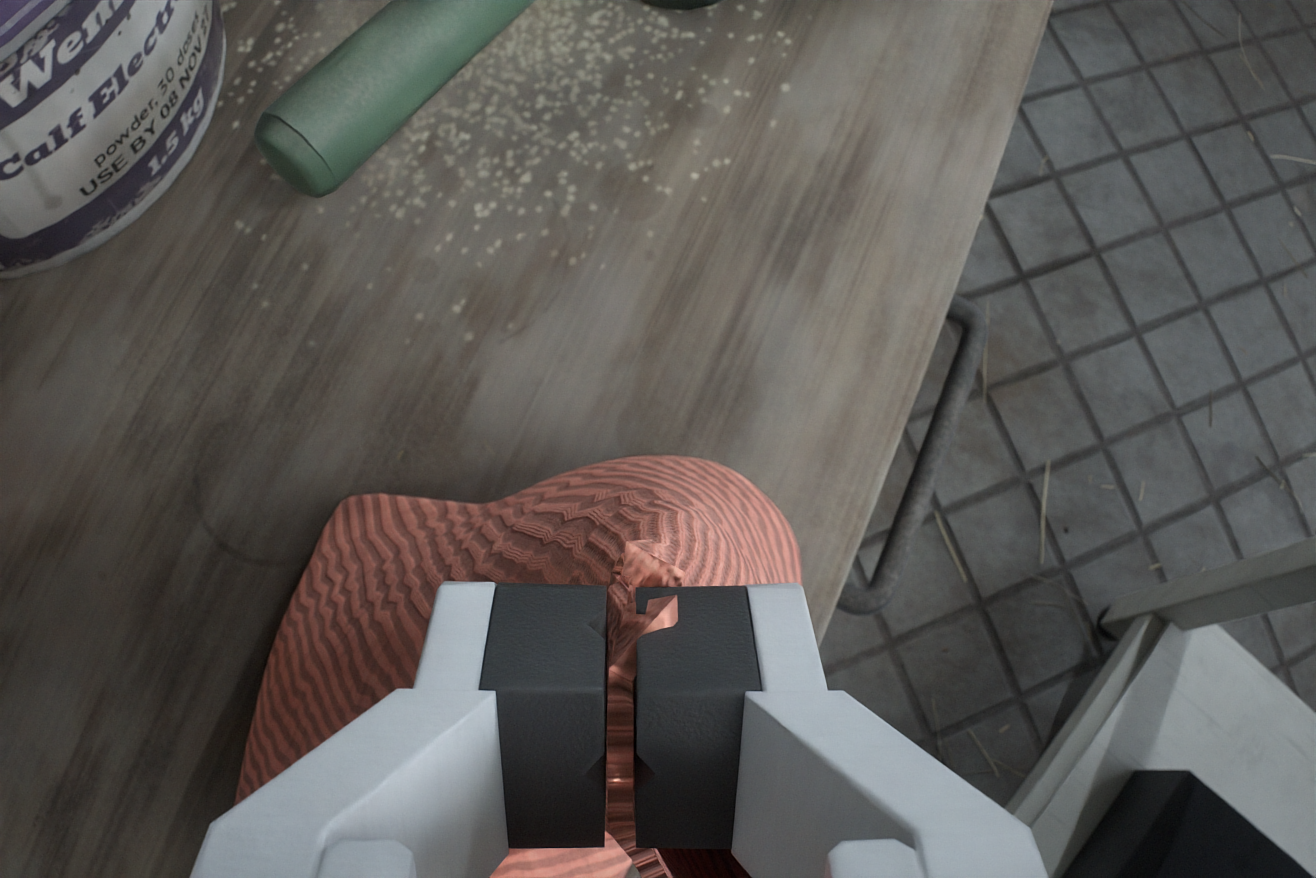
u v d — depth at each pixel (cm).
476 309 30.8
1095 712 102.3
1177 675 102.7
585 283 31.3
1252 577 89.0
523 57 33.0
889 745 7.8
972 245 129.5
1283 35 144.4
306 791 7.2
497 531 19.0
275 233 30.8
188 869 26.1
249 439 29.2
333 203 31.2
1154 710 101.6
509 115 32.5
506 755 8.8
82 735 26.7
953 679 115.8
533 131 32.4
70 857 25.8
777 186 32.6
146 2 24.8
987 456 122.7
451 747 8.0
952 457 122.3
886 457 30.8
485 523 21.1
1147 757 100.3
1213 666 103.3
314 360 30.0
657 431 30.3
